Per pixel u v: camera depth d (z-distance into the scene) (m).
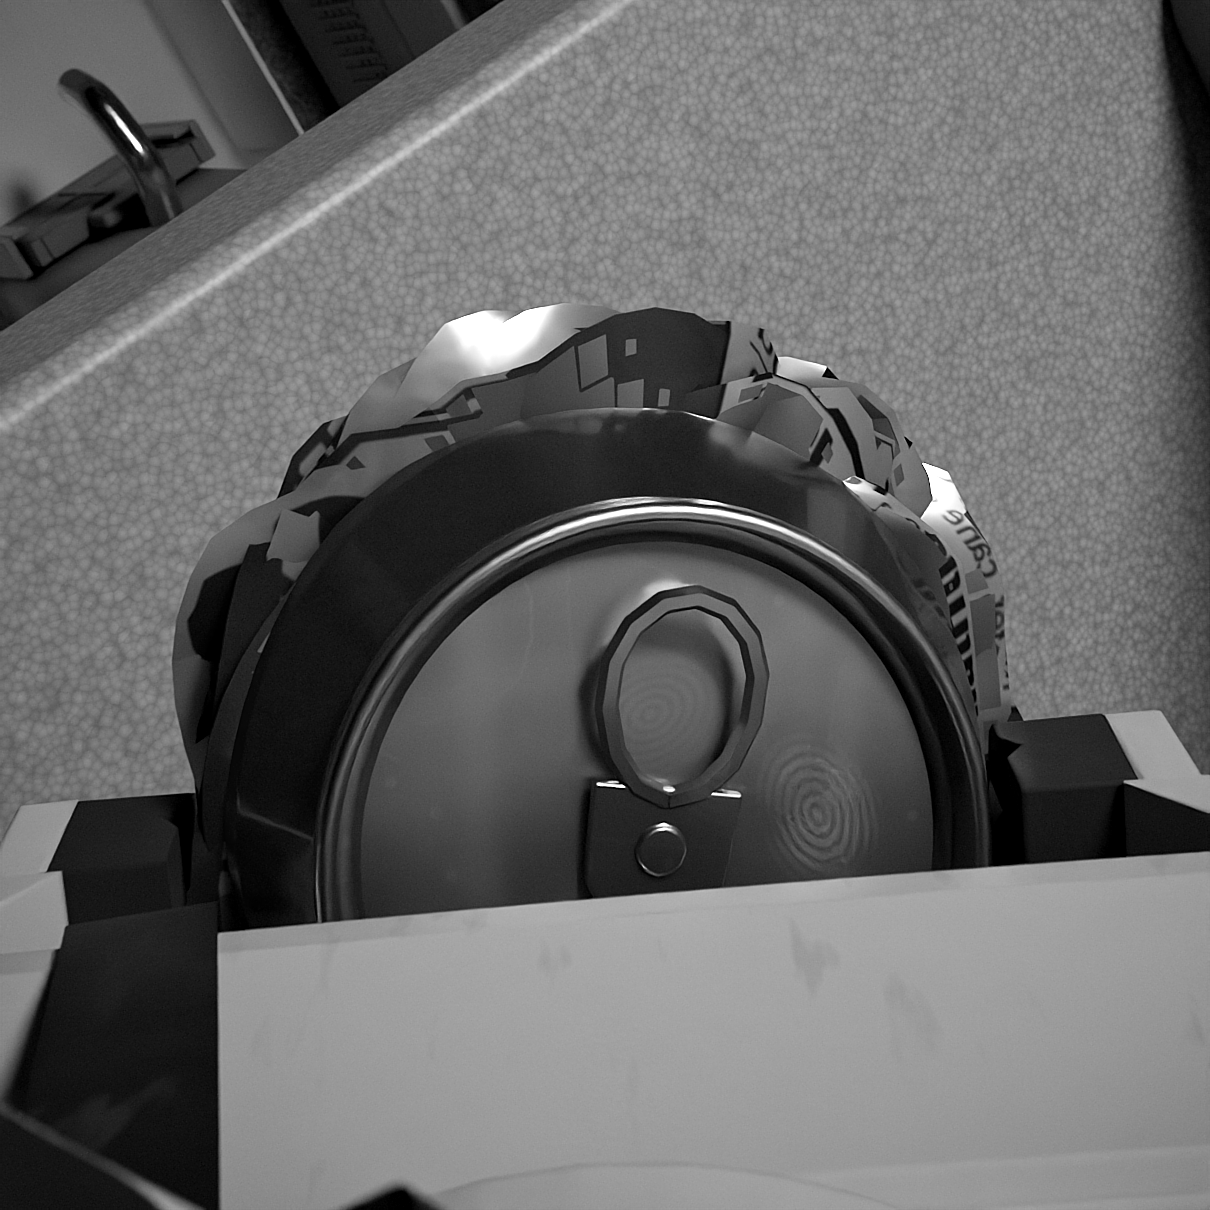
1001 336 0.420
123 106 1.154
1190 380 0.442
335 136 0.378
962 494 0.418
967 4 0.413
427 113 0.367
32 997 0.170
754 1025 0.158
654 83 0.383
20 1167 0.068
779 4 0.394
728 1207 0.117
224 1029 0.163
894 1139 0.146
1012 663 0.425
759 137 0.394
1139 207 0.434
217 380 0.351
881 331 0.408
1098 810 0.212
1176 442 0.441
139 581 0.347
